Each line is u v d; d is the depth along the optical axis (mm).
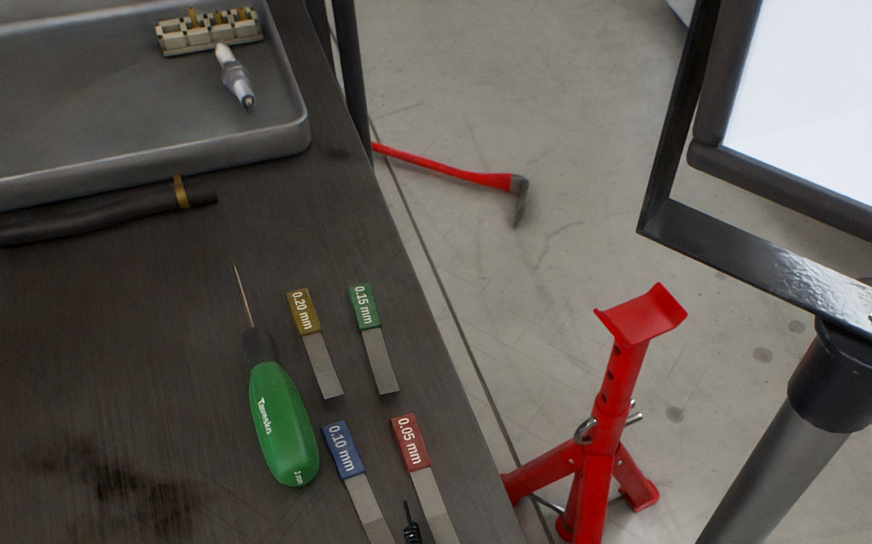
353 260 411
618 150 1790
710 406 1433
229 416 361
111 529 331
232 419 360
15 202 419
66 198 428
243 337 363
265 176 443
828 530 1308
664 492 1341
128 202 414
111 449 351
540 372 1467
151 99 472
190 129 458
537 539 1293
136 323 388
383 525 330
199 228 422
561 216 1679
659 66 1954
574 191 1719
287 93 474
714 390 1451
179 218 426
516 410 1423
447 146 1790
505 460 1369
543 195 1712
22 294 397
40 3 497
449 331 1515
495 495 342
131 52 496
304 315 387
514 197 1707
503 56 1967
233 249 414
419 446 349
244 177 443
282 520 334
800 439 340
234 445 353
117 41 501
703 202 1707
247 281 403
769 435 360
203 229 422
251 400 348
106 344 381
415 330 388
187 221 424
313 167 448
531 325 1525
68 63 489
